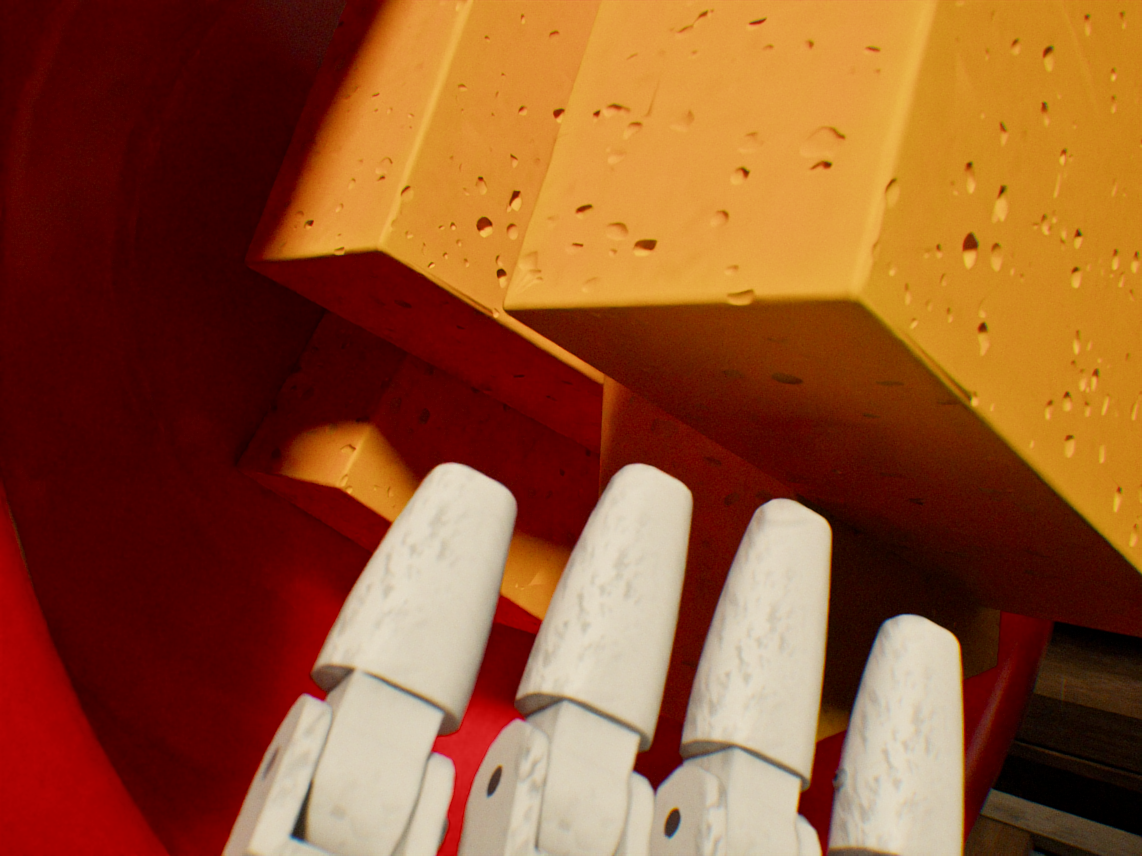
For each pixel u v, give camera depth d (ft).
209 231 0.861
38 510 0.778
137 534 0.841
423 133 0.602
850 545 0.661
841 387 0.391
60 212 0.782
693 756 0.354
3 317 0.757
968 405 0.373
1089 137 0.443
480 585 0.300
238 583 0.909
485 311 0.646
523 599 0.922
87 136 0.792
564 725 0.304
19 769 0.362
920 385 0.363
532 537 0.925
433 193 0.609
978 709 1.069
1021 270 0.398
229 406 0.885
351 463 0.780
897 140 0.320
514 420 0.899
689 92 0.393
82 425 0.804
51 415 0.787
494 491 0.318
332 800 0.256
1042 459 0.429
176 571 0.867
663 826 0.332
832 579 0.647
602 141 0.419
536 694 0.313
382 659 0.275
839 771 0.368
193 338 0.857
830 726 0.658
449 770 0.276
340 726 0.267
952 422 0.393
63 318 0.788
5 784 0.361
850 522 0.642
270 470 0.849
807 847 0.326
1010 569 0.637
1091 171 0.448
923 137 0.331
